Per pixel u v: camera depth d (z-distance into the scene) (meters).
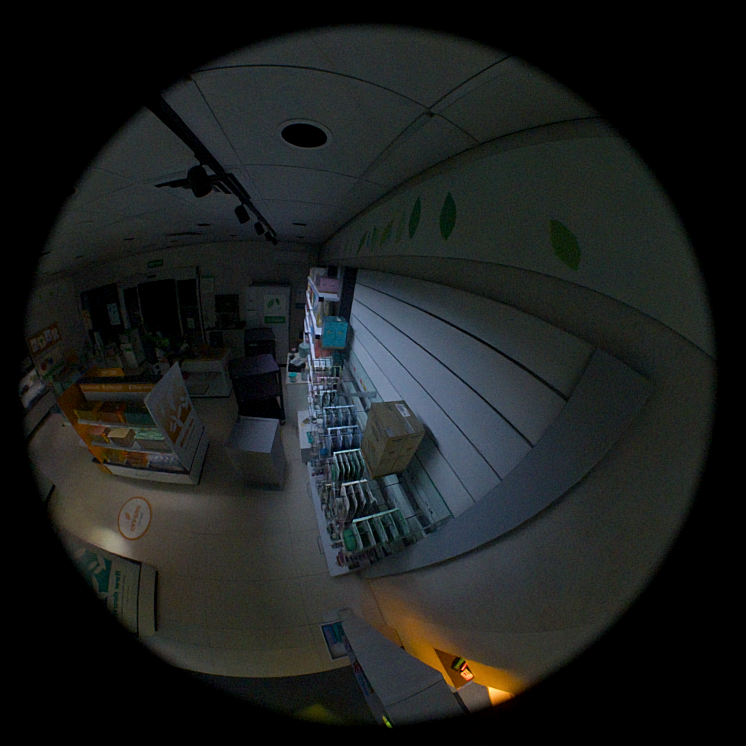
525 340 0.289
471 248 0.401
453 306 0.465
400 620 0.659
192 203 0.703
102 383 0.801
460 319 0.446
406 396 0.700
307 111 0.212
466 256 0.422
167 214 0.739
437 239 0.515
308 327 2.314
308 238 2.931
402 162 0.475
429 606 0.469
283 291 3.453
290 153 0.433
